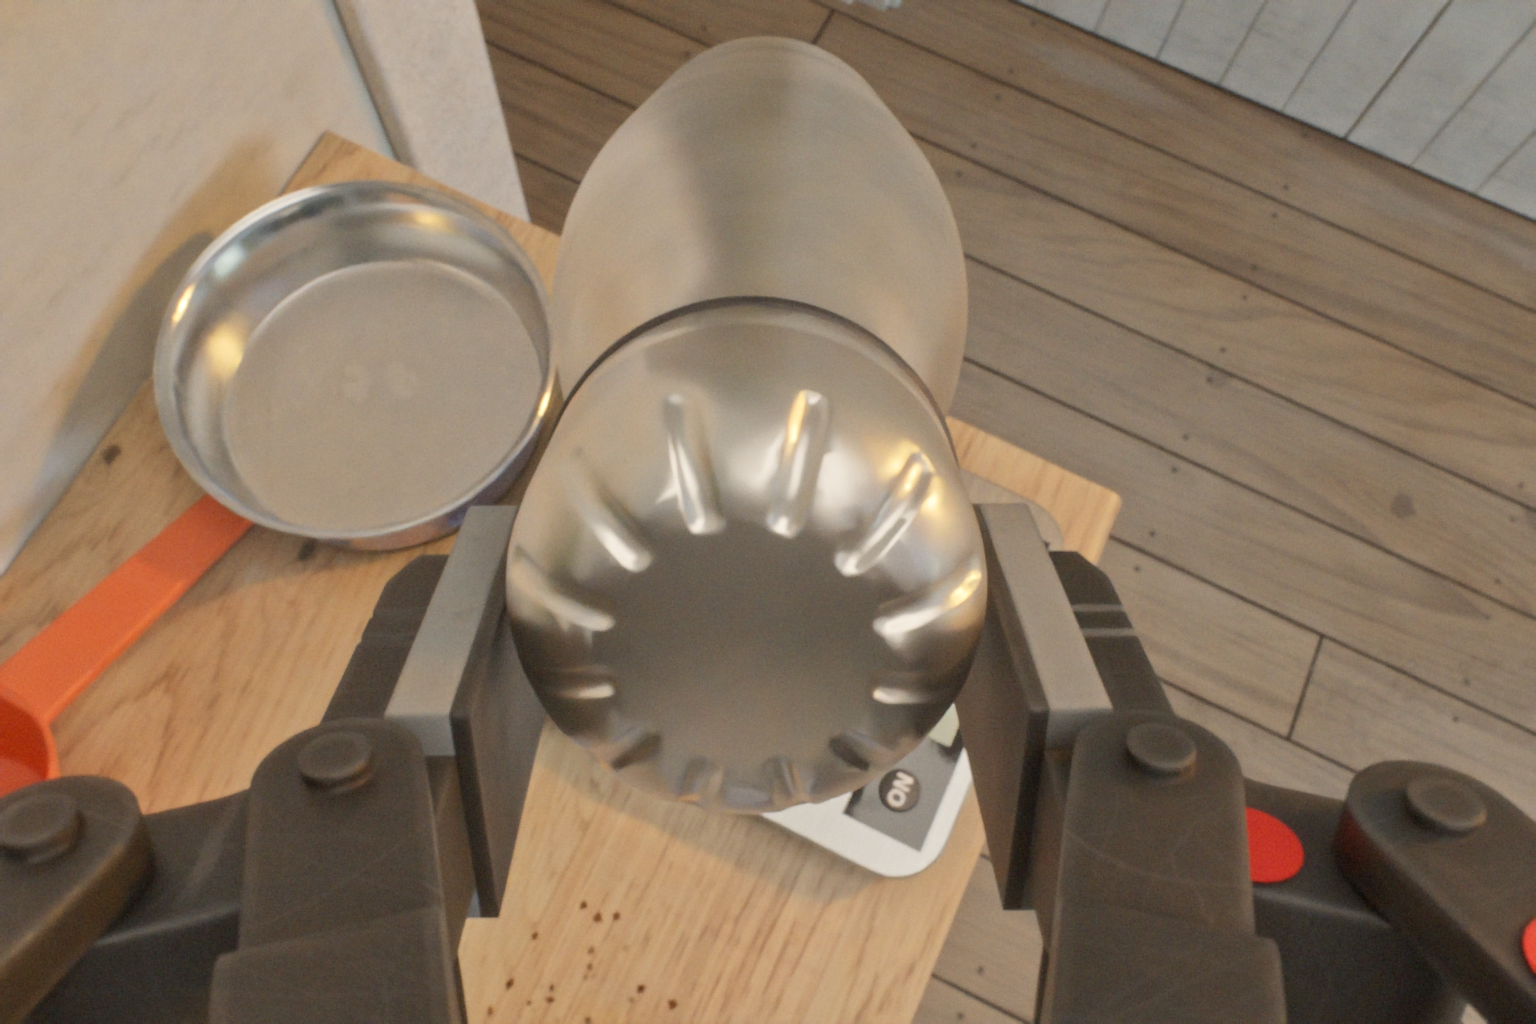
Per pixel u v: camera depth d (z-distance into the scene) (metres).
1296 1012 0.089
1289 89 1.611
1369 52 1.510
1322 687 1.408
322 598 0.514
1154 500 1.472
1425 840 0.083
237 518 0.512
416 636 0.104
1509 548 1.477
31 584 0.509
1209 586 1.441
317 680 0.503
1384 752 1.388
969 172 1.608
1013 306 1.547
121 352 0.521
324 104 0.579
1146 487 1.477
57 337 0.482
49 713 0.446
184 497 0.525
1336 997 0.087
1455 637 1.436
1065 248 1.579
